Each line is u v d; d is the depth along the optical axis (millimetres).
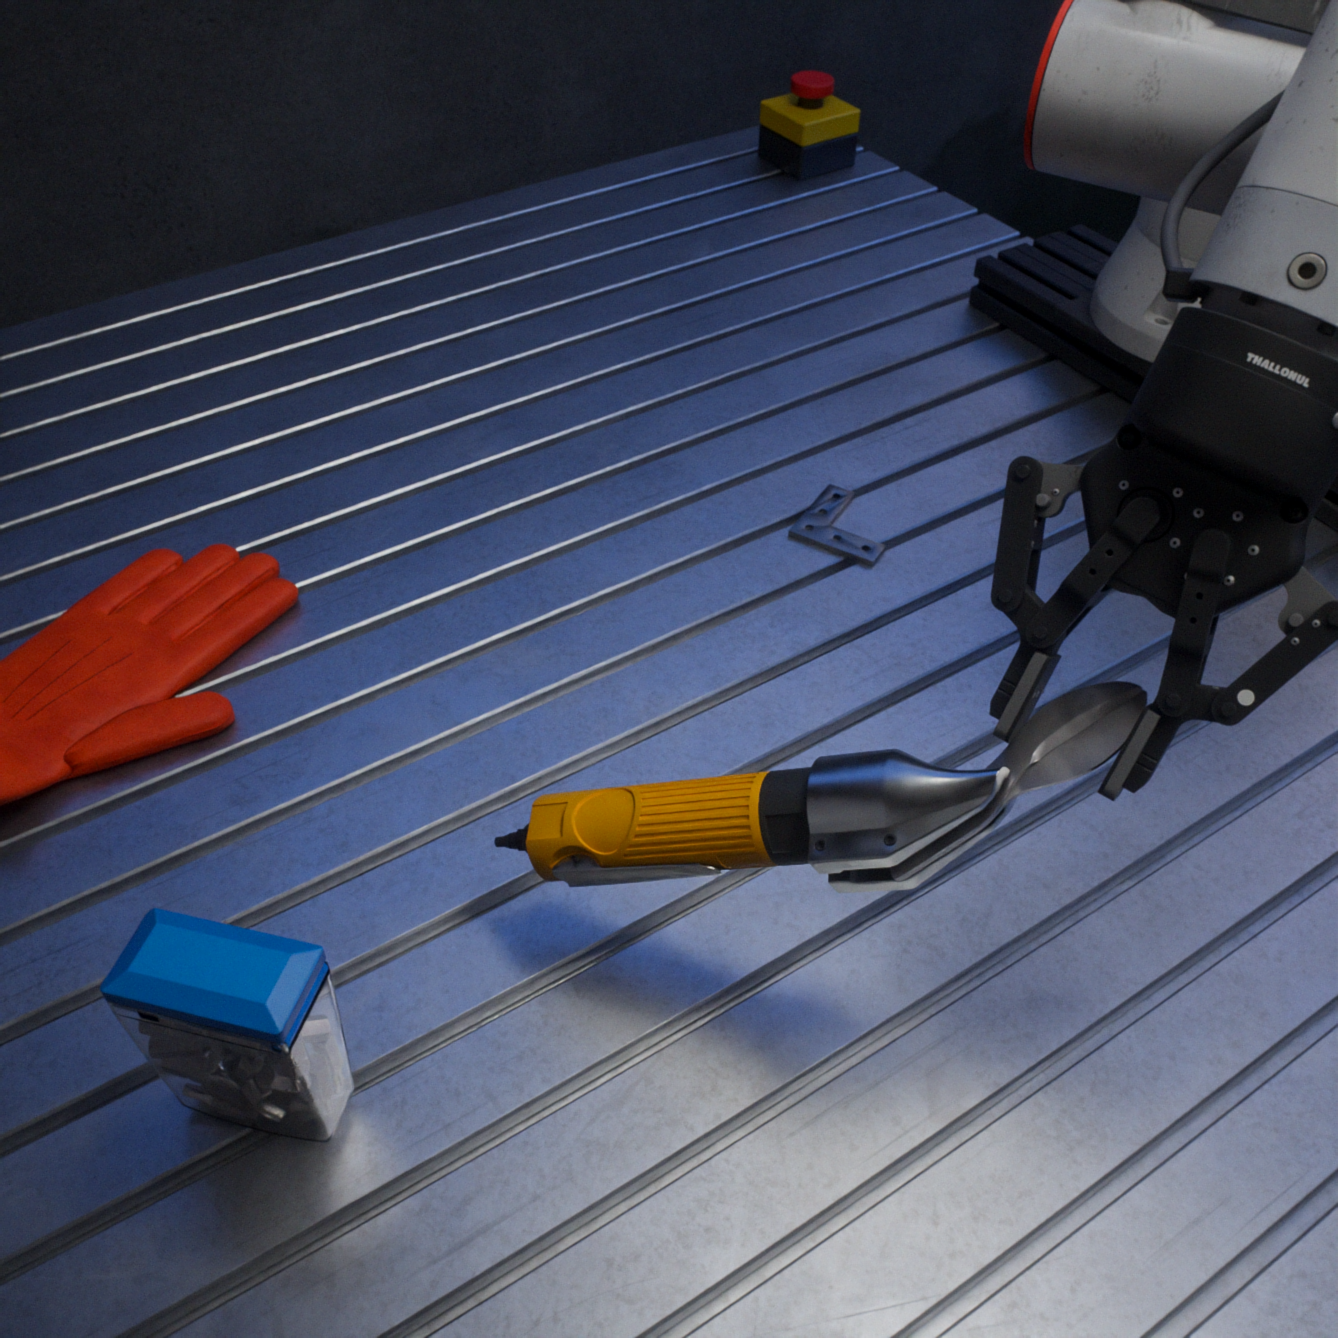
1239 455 443
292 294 1080
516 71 1874
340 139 1794
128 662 742
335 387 980
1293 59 515
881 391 983
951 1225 536
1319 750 737
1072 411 967
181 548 843
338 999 609
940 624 798
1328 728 739
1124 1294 516
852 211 1199
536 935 636
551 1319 508
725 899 652
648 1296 515
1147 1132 566
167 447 923
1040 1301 514
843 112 1228
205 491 887
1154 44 534
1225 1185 549
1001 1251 529
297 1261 523
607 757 735
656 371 999
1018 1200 544
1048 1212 540
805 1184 548
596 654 776
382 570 829
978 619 802
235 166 1738
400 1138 561
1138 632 795
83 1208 537
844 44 2155
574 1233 545
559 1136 563
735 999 625
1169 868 668
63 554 838
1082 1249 529
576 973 635
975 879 662
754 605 819
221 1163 564
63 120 1589
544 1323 507
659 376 994
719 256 1139
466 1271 521
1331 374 434
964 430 947
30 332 1035
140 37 1580
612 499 884
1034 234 2699
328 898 650
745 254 1136
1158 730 490
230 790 699
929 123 2361
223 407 961
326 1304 511
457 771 710
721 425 949
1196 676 478
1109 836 682
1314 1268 524
